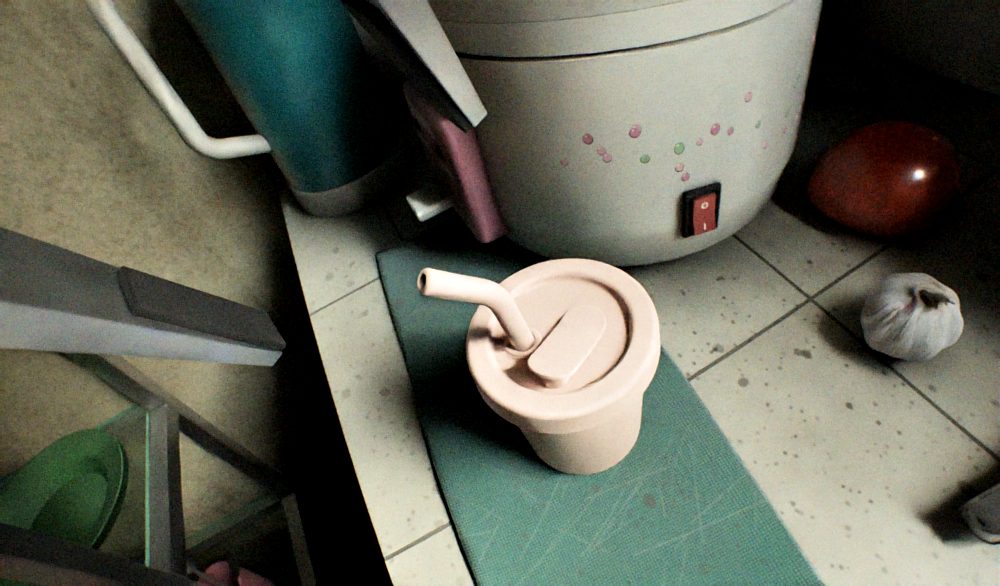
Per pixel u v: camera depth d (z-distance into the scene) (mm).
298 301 662
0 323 56
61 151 427
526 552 245
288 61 354
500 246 385
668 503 246
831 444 246
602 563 235
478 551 250
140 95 432
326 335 371
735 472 248
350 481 976
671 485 251
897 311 245
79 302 65
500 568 242
